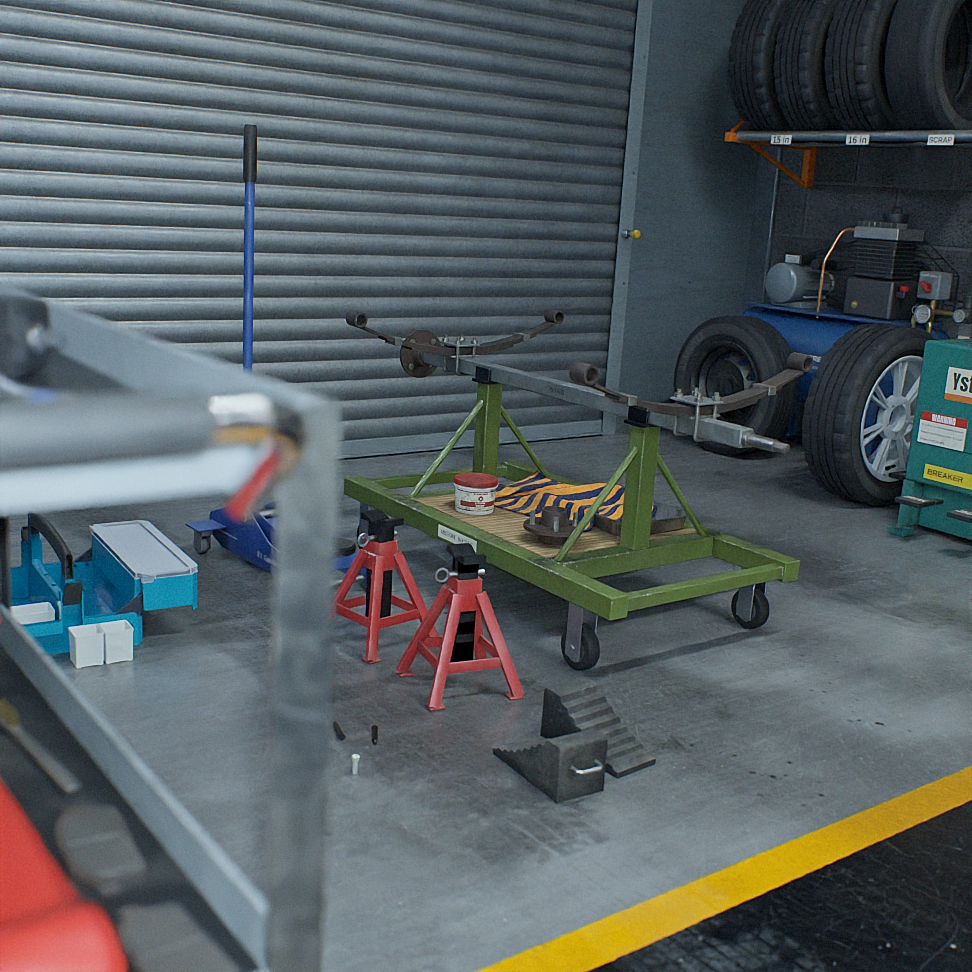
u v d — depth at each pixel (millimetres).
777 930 1659
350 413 4315
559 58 4515
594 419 5055
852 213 4999
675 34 4892
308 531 654
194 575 2556
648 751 2132
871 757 2208
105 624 2443
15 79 3396
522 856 1804
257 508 612
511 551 2663
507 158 4486
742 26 4558
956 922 1704
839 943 1638
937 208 4679
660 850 1845
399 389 4417
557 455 4622
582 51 4564
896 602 3108
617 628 2791
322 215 4070
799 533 3718
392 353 4366
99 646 2392
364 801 1936
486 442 3161
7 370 863
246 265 3038
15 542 3145
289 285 4054
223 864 824
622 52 4690
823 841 1901
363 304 4244
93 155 3573
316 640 673
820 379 3973
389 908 1653
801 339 4728
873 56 4139
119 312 3727
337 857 1770
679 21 4888
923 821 1985
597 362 4977
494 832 1867
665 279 5175
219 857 832
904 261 4529
